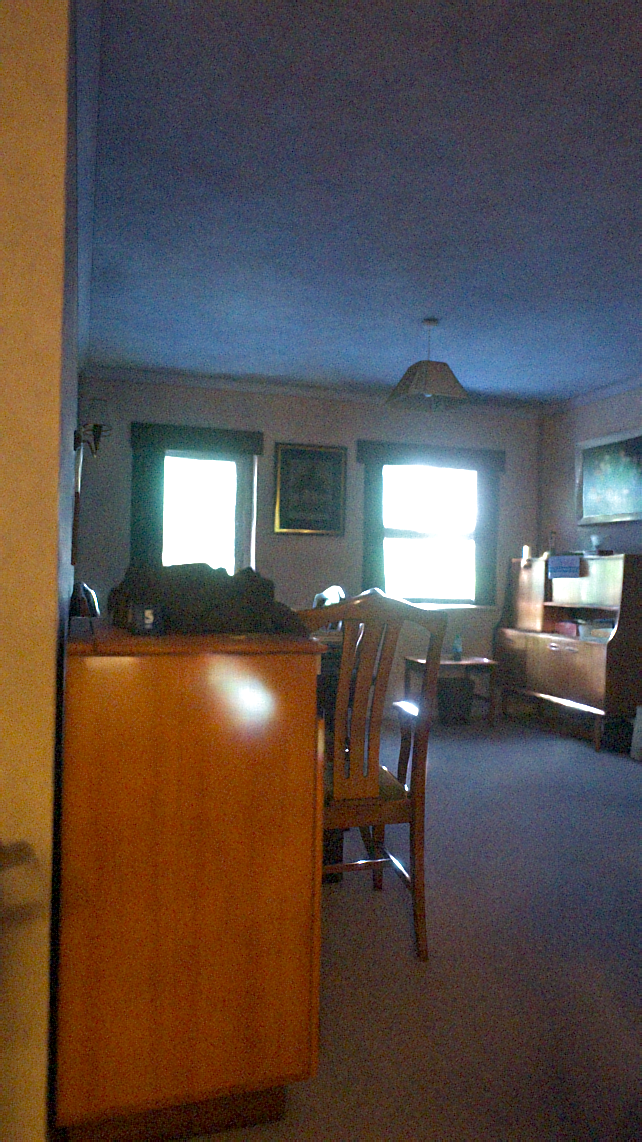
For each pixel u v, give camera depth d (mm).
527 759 4653
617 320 4040
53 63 1300
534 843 3169
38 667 1297
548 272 3429
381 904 2547
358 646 3040
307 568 5668
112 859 1408
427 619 2147
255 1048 1490
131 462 5282
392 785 2308
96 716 1398
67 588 2542
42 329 1297
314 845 1528
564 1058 1745
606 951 2255
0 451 1278
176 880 1443
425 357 4788
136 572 1754
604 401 5505
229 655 1472
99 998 1402
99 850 1401
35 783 1296
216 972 1467
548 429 6160
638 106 2221
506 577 6173
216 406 5458
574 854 3051
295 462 5610
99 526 5220
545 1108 1579
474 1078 1669
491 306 3871
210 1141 1468
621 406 5330
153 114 2308
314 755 1524
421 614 2135
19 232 1285
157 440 5318
